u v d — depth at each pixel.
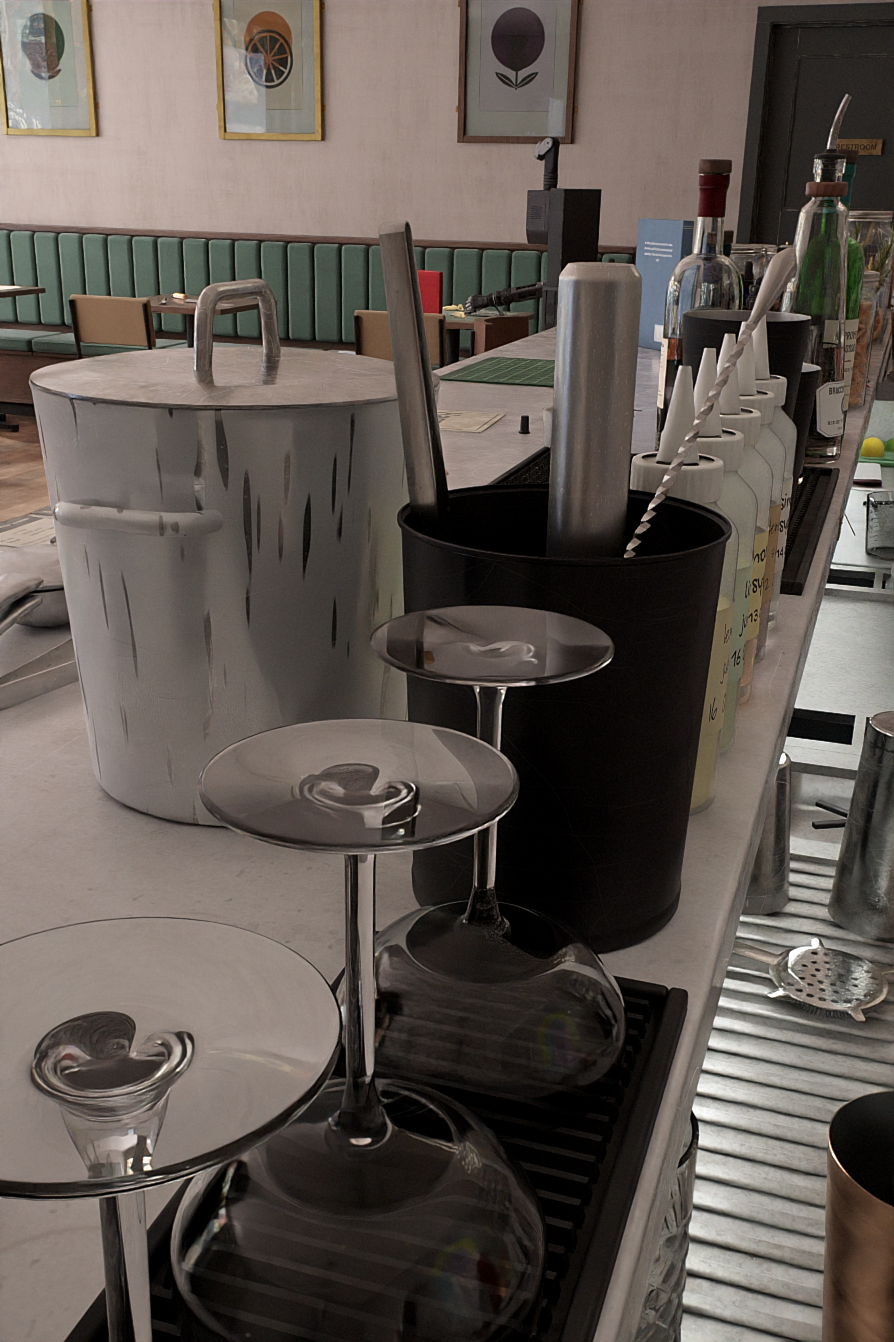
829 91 6.813
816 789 1.499
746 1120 0.923
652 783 0.503
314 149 7.612
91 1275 0.367
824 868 1.267
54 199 8.196
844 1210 0.618
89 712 0.634
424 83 7.316
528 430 1.616
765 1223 0.838
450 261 7.375
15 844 0.600
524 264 7.248
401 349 0.509
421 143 7.419
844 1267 0.627
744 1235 0.824
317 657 0.591
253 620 0.575
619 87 7.022
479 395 1.904
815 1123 0.929
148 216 8.043
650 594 0.471
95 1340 0.336
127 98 7.857
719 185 1.398
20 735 0.716
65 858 0.588
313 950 0.521
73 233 8.044
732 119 6.905
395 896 0.562
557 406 0.470
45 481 6.416
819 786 1.497
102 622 0.595
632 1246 0.381
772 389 0.860
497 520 0.574
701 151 6.995
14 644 0.854
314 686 0.597
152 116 7.844
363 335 5.986
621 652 0.475
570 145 7.183
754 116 6.855
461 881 0.522
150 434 0.544
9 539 1.096
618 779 0.495
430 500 0.522
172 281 7.906
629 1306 0.373
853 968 1.079
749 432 0.729
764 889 1.178
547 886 0.508
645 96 6.997
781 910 1.196
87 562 0.588
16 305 8.299
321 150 7.601
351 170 7.584
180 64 7.698
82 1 7.733
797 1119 0.932
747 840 0.621
